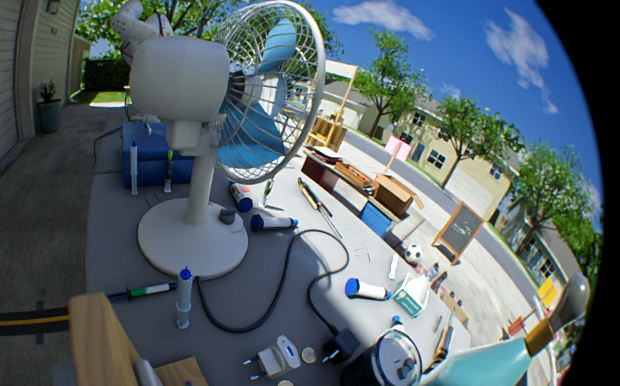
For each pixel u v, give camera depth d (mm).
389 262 480
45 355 498
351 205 2577
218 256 333
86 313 61
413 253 1728
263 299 312
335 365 238
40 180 1336
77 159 1768
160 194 460
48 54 1748
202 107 205
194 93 186
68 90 3185
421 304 313
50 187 1319
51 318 637
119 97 4779
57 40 1871
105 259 283
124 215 373
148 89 167
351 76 3017
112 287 252
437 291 1473
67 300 756
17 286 647
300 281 361
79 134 2274
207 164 289
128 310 235
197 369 189
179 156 467
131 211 388
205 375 198
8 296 575
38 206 1119
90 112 3194
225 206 490
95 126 2623
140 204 412
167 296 272
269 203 554
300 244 448
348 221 598
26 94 1473
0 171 1195
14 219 931
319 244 466
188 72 169
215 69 181
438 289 1572
